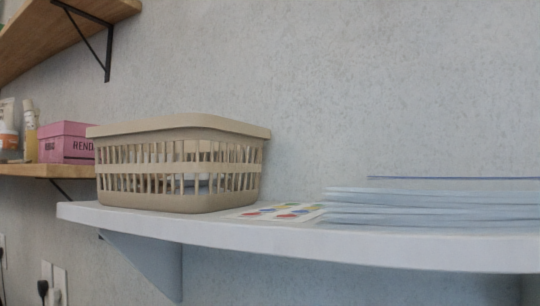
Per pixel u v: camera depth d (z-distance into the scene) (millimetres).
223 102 538
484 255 185
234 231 267
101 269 662
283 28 497
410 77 405
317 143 455
